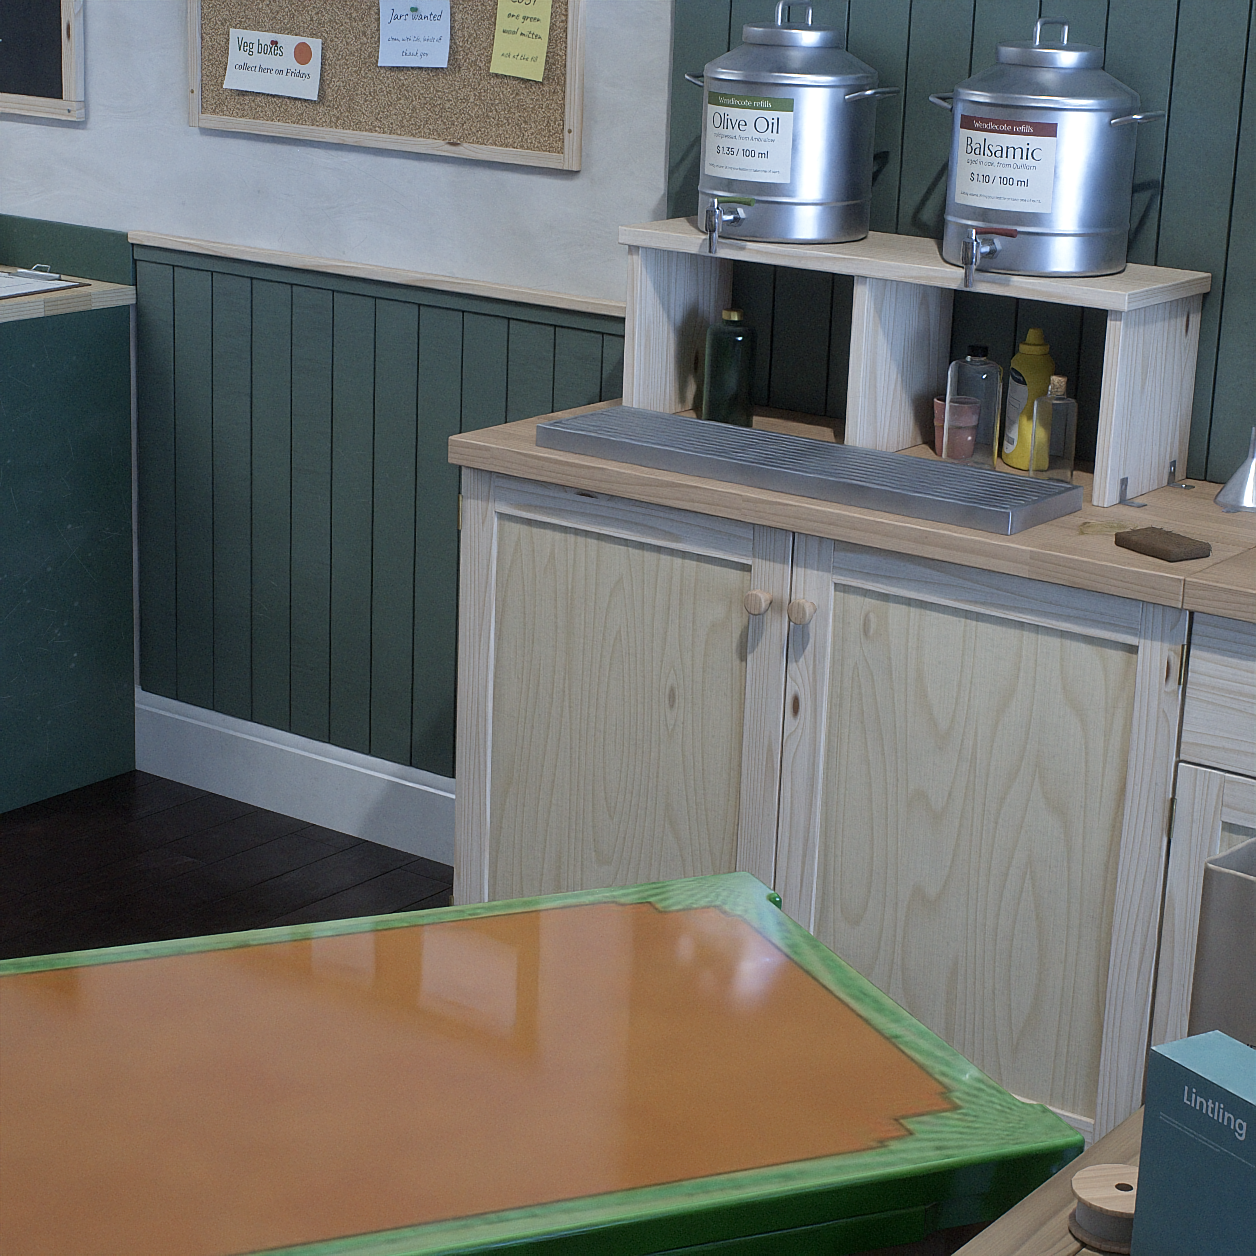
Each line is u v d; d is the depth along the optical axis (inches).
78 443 189.39
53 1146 77.12
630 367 153.22
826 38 145.61
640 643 145.40
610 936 93.97
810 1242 77.01
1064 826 132.14
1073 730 130.77
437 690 181.47
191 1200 74.34
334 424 182.16
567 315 168.43
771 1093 82.30
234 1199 74.49
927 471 138.64
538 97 166.59
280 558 187.71
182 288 188.11
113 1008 86.52
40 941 168.05
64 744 193.83
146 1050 83.57
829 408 157.46
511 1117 80.05
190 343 188.71
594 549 145.98
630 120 163.45
